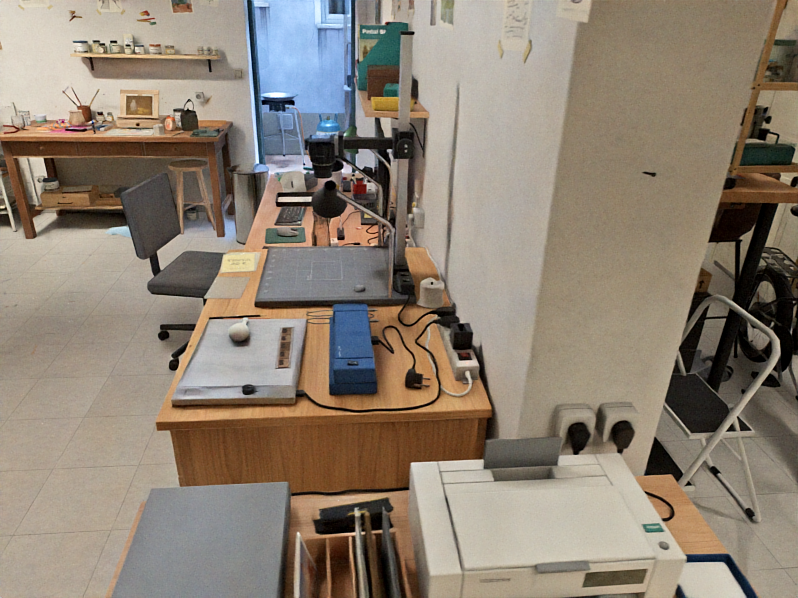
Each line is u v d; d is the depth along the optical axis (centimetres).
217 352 146.0
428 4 216.9
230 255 207.8
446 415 131.4
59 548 200.1
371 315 170.6
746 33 88.6
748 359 322.3
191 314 353.5
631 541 91.6
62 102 478.3
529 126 107.7
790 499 228.8
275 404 131.3
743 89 92.3
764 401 287.1
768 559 203.1
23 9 447.1
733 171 236.3
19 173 439.4
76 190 469.5
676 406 204.6
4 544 201.0
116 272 405.9
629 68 89.3
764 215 250.8
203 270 302.3
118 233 469.0
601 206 98.8
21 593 184.6
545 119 99.5
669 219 101.0
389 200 239.8
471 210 154.8
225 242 462.3
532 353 110.5
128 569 94.0
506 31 120.3
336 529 107.7
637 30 87.0
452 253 181.2
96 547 200.8
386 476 138.9
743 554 204.7
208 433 128.7
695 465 194.6
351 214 295.2
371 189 323.4
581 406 115.9
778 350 178.5
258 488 110.5
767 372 179.8
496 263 131.7
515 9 114.2
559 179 96.0
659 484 122.9
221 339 151.8
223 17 462.3
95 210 518.5
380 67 249.7
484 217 141.5
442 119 193.5
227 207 495.7
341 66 700.5
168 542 98.9
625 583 91.1
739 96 92.8
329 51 692.1
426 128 227.2
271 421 127.6
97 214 515.8
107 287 384.2
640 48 88.2
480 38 142.0
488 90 135.6
